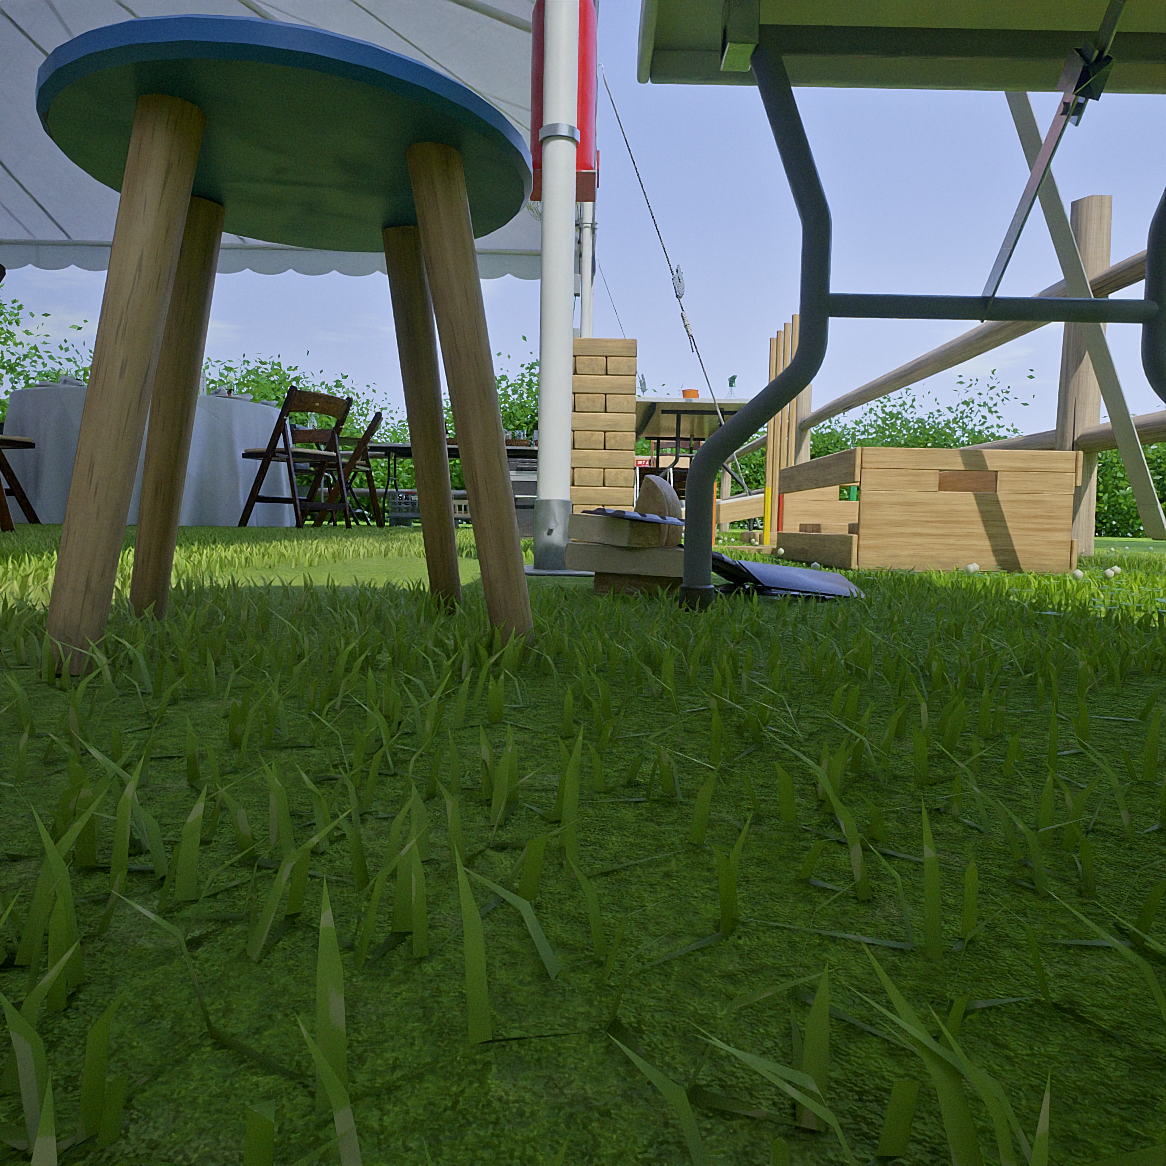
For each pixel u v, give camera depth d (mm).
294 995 130
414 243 587
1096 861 190
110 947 143
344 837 195
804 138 693
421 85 406
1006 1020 127
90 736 279
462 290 455
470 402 453
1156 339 704
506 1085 110
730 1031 123
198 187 524
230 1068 113
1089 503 2229
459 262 456
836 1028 124
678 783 225
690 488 714
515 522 461
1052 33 688
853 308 703
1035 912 164
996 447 2655
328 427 20276
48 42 5348
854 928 156
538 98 1281
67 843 145
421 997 130
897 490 1445
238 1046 116
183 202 418
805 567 1581
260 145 463
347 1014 125
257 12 5062
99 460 389
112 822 202
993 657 428
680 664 448
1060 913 163
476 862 182
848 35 687
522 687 376
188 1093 108
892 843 198
